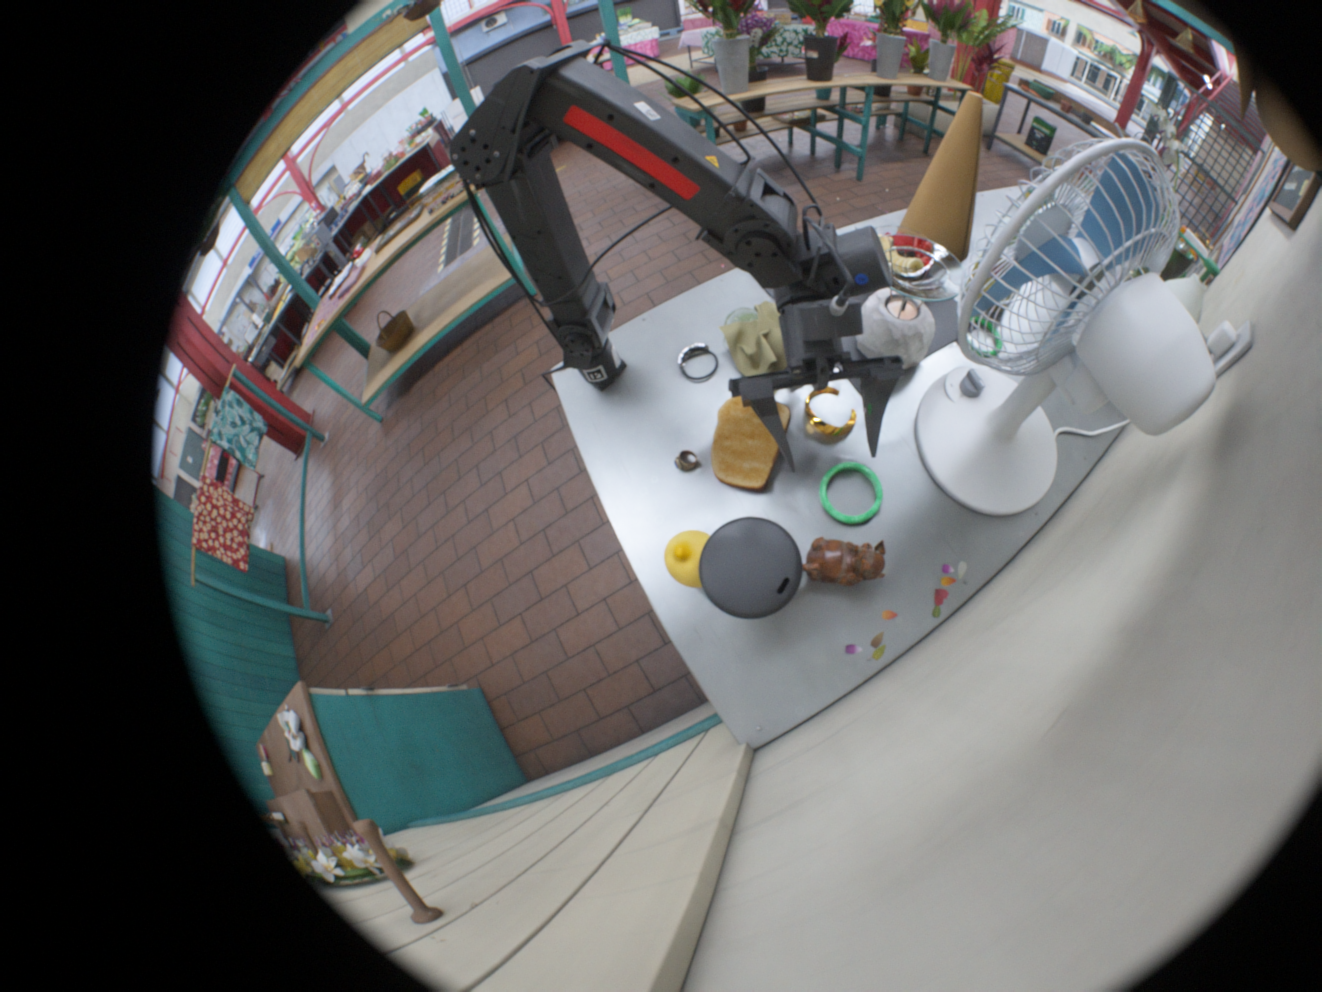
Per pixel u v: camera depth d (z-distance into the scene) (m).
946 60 1.422
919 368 0.507
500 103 0.127
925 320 0.442
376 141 3.943
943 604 0.394
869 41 1.463
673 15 6.767
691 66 4.098
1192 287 0.300
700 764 0.336
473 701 0.991
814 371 0.349
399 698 0.654
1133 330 0.176
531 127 0.178
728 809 0.199
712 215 0.260
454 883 0.099
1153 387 0.175
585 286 0.356
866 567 0.351
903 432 0.472
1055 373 0.296
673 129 0.203
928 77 1.630
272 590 0.921
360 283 0.936
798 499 0.443
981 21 1.506
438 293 1.654
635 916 0.082
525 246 0.271
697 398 0.495
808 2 0.922
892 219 0.643
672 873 0.121
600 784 0.433
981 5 1.501
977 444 0.428
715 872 0.126
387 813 0.307
